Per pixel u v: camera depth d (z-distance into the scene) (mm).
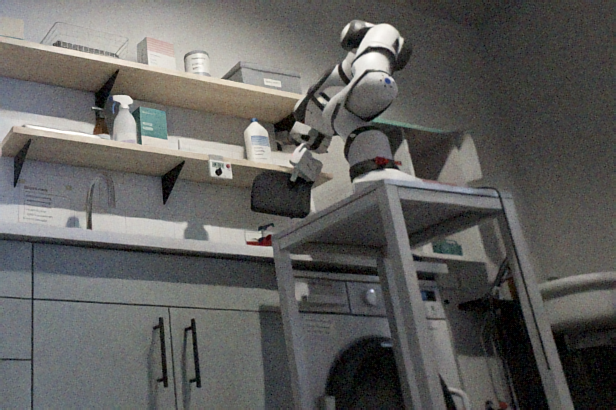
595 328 2766
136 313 1847
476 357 3037
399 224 1583
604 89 3329
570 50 3505
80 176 2612
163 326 1814
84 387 1715
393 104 3478
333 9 3585
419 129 3063
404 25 3767
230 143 2968
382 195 1621
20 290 1748
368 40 2103
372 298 2136
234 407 1851
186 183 2789
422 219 1870
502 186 3559
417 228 1942
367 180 1861
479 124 3684
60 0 2912
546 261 3465
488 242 3354
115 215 2606
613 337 2763
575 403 2746
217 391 1850
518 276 1667
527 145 3644
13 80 2671
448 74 3749
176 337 1865
